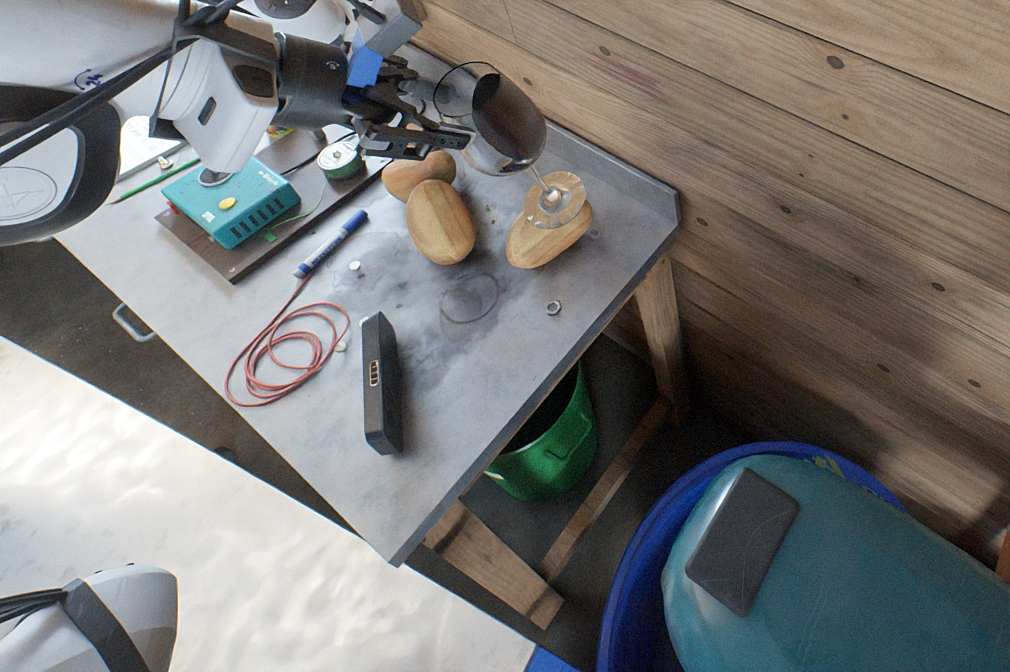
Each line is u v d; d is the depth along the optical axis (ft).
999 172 2.351
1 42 1.280
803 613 1.826
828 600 1.848
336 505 2.788
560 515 5.227
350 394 3.110
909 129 2.466
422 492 2.826
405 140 1.810
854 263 3.206
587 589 4.894
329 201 3.831
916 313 3.174
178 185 3.682
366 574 2.934
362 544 3.011
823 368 4.111
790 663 1.752
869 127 2.577
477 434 2.997
